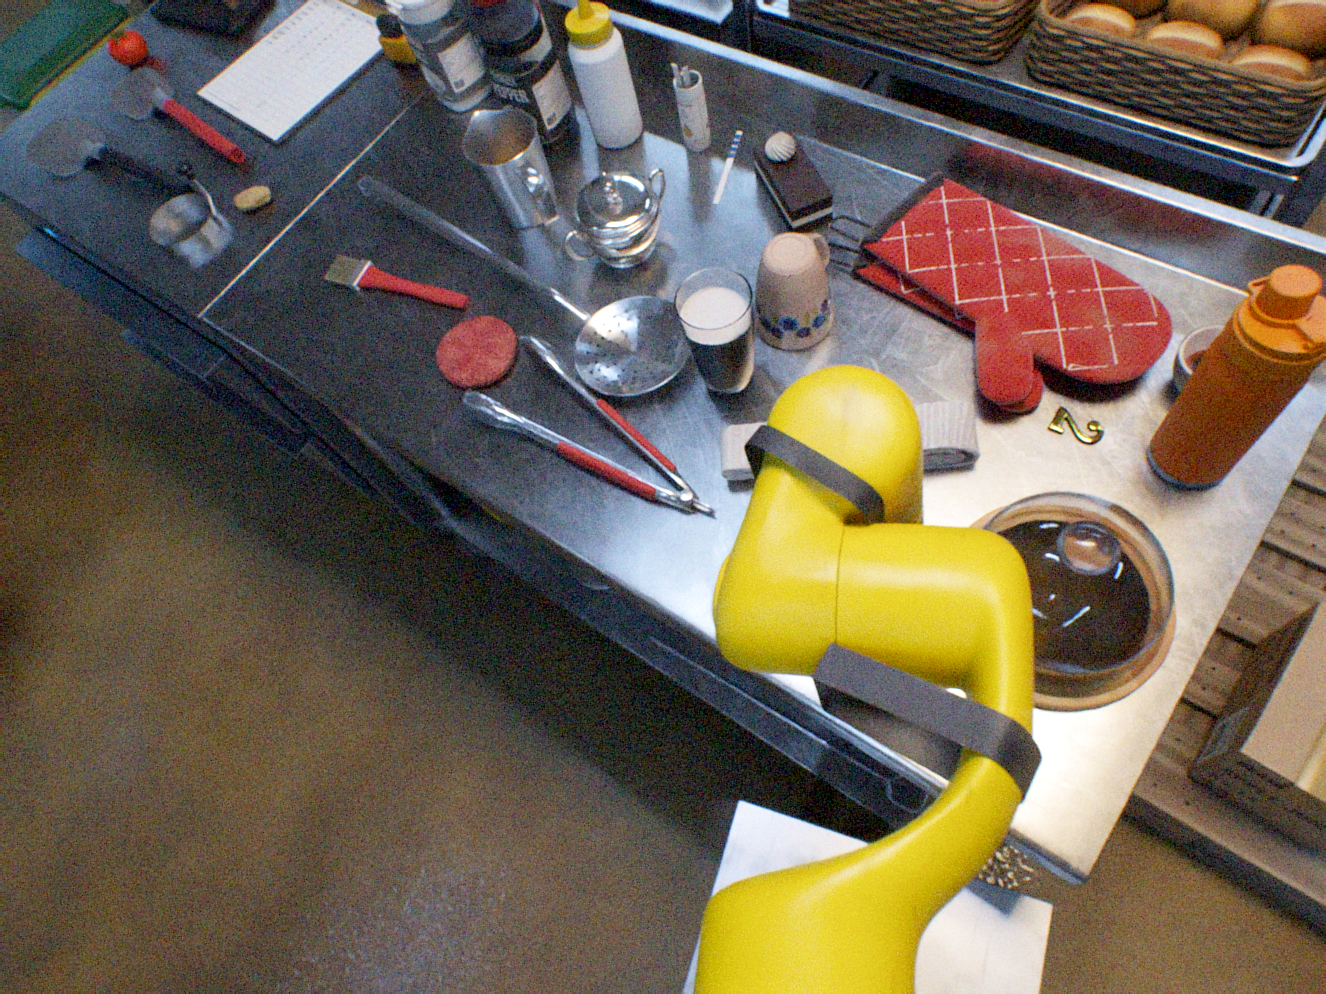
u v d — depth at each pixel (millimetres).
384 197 1149
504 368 1016
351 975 1601
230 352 1264
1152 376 884
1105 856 1476
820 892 319
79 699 1951
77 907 1746
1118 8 1031
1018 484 859
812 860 921
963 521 852
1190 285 921
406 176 1205
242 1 1437
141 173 1263
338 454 1548
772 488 408
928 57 1059
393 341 1079
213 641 1956
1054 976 1415
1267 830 1328
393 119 1263
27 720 1951
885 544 385
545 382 1012
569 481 949
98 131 1363
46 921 1745
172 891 1727
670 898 1564
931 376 928
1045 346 869
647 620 1566
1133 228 925
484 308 1077
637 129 1145
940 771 400
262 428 1521
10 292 2590
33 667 2009
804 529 398
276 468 2136
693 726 1690
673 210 1093
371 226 1175
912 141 1009
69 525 2171
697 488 918
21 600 2097
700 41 1101
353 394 1054
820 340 969
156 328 1325
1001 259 922
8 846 1828
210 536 2082
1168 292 922
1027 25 1070
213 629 1970
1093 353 855
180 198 1241
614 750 1696
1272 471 821
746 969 315
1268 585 1481
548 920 1584
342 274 1143
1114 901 1445
